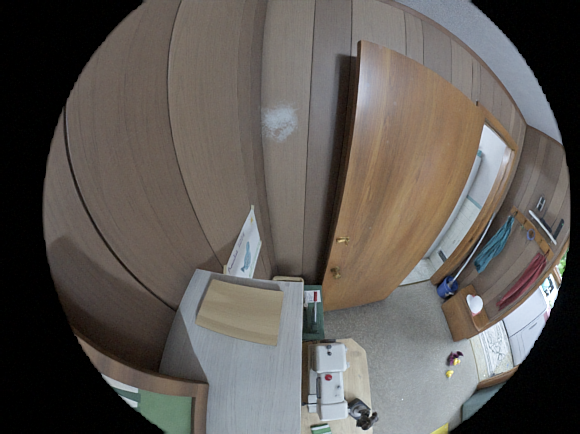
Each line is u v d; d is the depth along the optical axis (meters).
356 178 0.559
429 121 0.428
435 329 1.048
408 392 0.519
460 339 0.726
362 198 0.616
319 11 0.258
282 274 1.190
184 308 0.155
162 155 0.136
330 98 0.501
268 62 0.408
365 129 0.452
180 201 0.185
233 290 0.192
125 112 0.059
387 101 0.393
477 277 0.987
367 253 0.853
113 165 0.064
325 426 0.206
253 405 0.067
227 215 0.352
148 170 0.117
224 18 0.118
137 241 0.102
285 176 0.701
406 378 0.671
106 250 0.056
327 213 0.824
